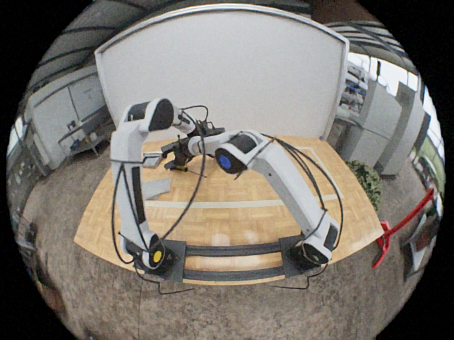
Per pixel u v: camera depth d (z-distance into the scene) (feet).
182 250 1.123
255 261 1.133
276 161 0.643
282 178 0.642
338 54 1.167
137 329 1.272
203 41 1.392
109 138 9.229
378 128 2.471
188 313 1.989
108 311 1.351
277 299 2.181
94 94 11.355
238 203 1.628
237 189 1.783
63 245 2.293
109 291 1.903
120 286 2.157
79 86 7.595
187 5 6.936
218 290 2.482
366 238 1.018
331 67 1.457
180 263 1.030
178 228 1.406
